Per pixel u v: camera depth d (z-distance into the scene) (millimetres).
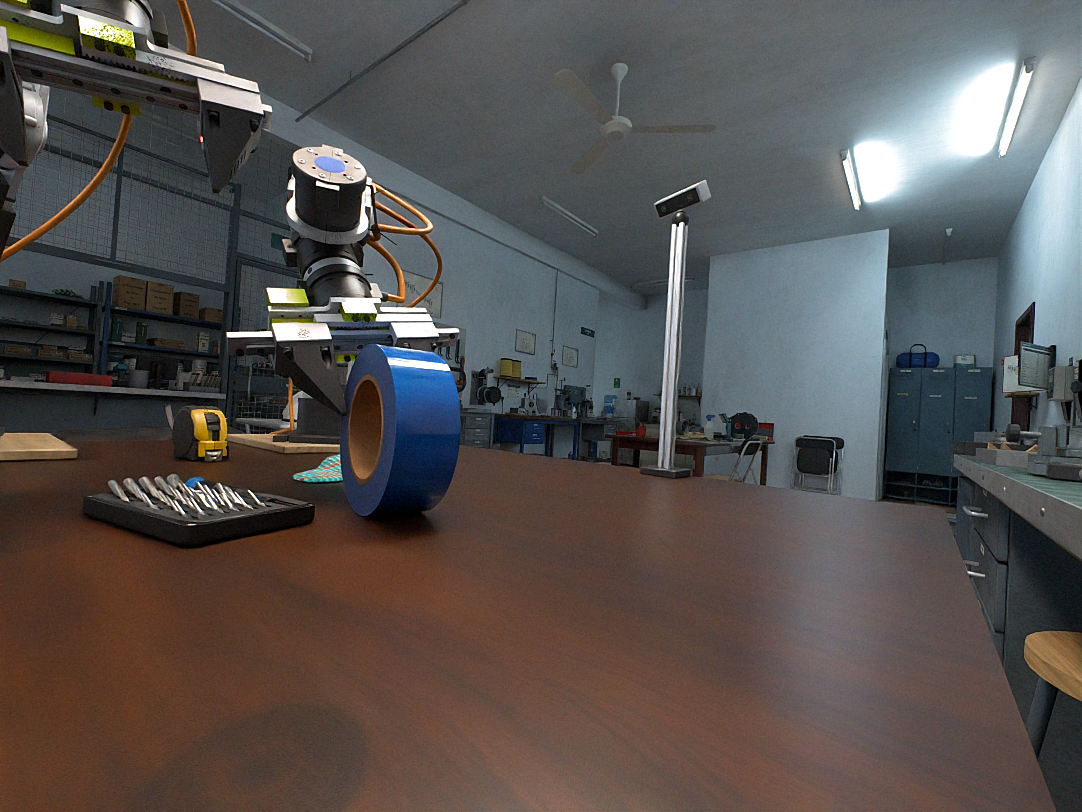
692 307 9122
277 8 3120
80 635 163
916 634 208
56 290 4568
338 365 846
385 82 3772
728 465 6892
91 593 197
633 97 3764
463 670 157
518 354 6787
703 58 3316
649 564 285
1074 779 863
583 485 593
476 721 132
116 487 312
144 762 110
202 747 115
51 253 2989
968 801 114
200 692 137
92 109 4397
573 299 7806
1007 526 946
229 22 3263
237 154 381
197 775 107
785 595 247
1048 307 3813
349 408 399
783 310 6548
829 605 236
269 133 4067
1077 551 334
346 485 393
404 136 4514
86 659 149
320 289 442
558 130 4264
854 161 4455
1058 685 602
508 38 3248
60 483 409
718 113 3892
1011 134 3860
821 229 6002
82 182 4929
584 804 106
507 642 178
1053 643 681
